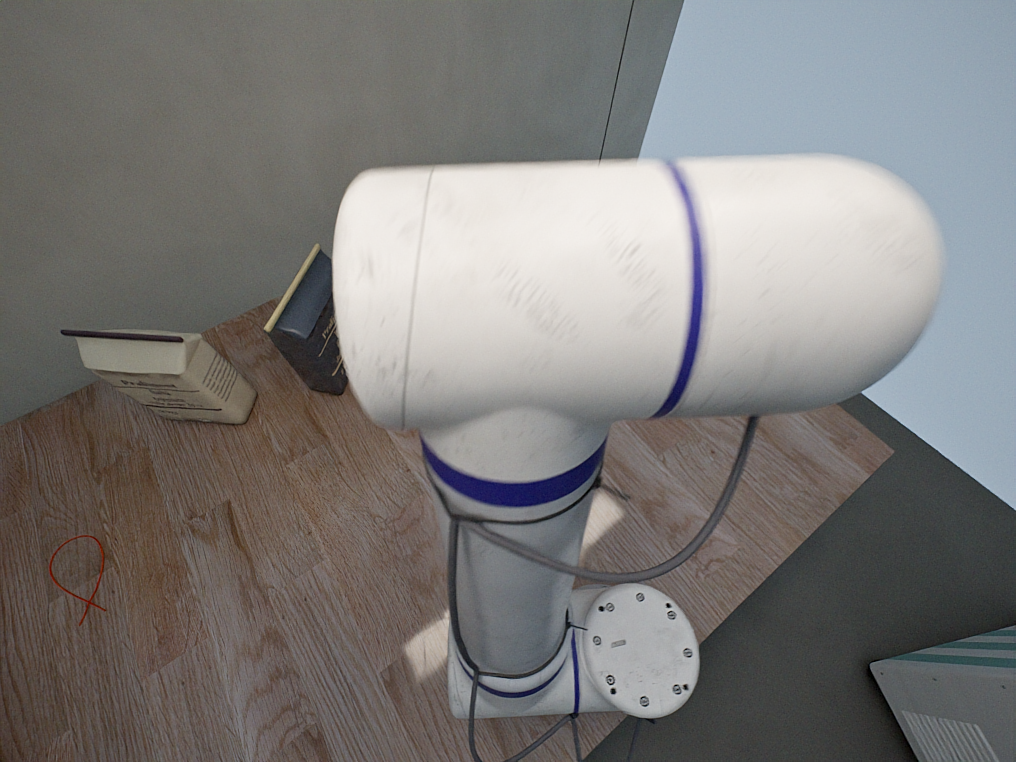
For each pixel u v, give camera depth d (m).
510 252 0.172
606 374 0.187
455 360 0.180
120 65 0.895
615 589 0.617
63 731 0.763
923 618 1.470
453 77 1.338
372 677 0.800
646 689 0.556
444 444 0.241
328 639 0.830
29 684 0.797
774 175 0.188
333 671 0.805
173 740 0.756
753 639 1.442
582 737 0.755
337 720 0.768
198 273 1.294
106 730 0.763
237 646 0.825
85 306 1.175
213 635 0.835
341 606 0.859
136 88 0.934
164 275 1.240
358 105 1.229
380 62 1.185
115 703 0.782
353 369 0.183
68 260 1.078
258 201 1.251
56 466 1.006
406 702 0.781
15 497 0.971
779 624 1.464
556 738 0.754
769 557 0.900
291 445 1.029
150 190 1.078
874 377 0.199
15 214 0.960
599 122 1.867
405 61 1.221
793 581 1.530
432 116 1.387
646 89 1.891
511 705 0.556
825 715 1.341
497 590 0.347
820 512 0.945
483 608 0.384
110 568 0.896
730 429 1.044
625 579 0.291
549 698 0.578
